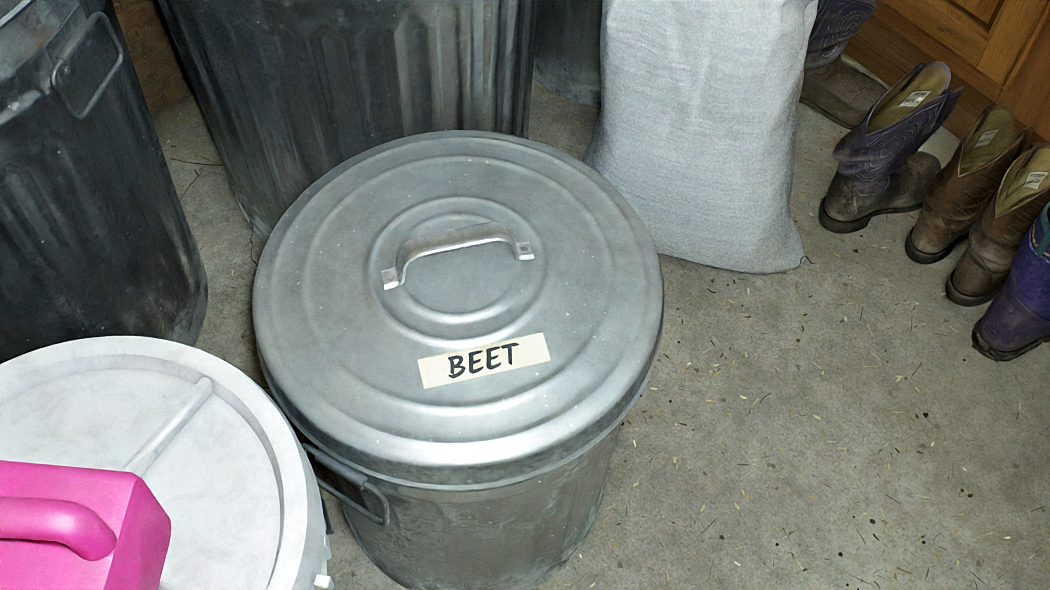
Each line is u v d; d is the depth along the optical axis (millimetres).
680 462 1330
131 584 694
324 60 1120
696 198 1360
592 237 973
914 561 1260
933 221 1439
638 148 1340
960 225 1430
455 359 887
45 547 667
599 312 925
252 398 838
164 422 826
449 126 1267
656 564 1254
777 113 1287
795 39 1233
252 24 1084
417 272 931
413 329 900
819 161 1621
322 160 1266
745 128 1287
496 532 1023
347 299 924
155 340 869
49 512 630
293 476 801
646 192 1378
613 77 1310
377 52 1119
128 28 1514
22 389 857
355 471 922
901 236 1540
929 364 1417
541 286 927
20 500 636
